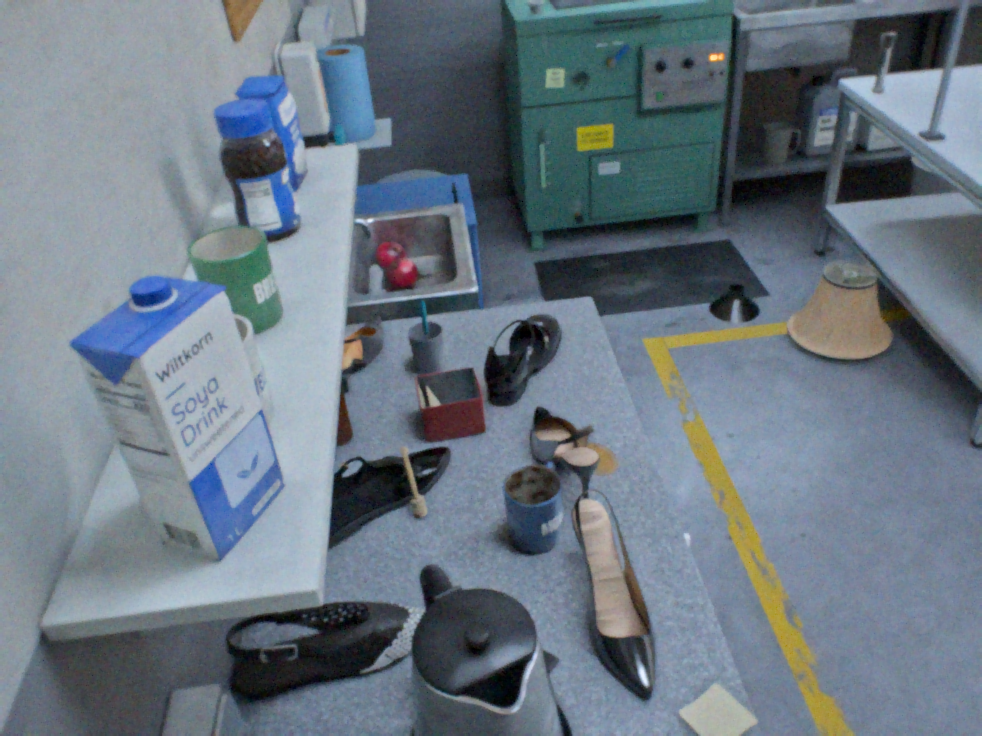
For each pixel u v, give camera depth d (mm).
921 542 2229
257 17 1682
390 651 989
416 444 1328
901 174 4086
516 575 1098
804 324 2975
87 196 766
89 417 715
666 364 2960
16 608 570
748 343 3029
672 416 2728
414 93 3874
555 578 1090
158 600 600
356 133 2100
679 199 3638
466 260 1917
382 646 981
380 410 1407
